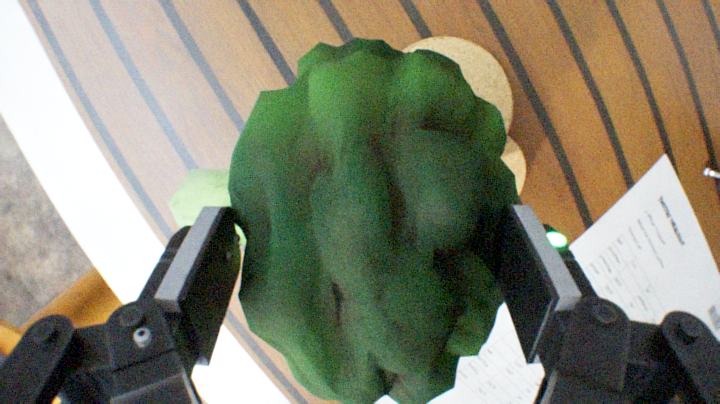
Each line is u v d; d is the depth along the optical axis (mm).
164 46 225
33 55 222
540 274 85
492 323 127
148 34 222
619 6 227
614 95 242
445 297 96
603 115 245
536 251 91
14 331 445
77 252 1199
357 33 228
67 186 246
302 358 102
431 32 230
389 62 116
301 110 101
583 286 86
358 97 98
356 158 91
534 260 88
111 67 226
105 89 229
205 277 90
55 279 1222
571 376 56
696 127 249
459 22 229
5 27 215
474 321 110
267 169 96
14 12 213
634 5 227
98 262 261
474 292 109
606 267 273
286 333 98
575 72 238
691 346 63
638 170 256
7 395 53
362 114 99
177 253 89
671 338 65
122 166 242
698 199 264
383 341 94
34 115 232
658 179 258
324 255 94
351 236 92
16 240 1180
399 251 96
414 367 102
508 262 105
